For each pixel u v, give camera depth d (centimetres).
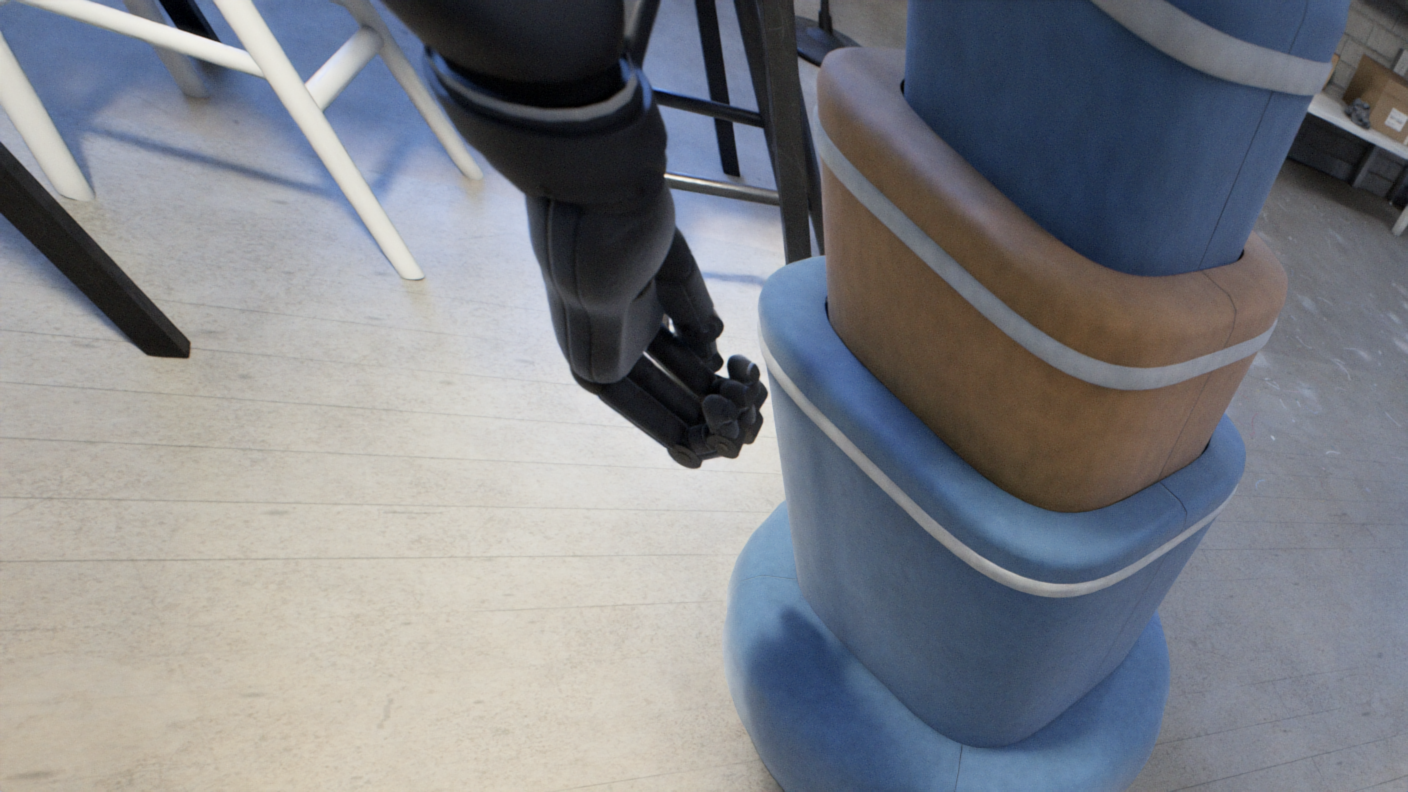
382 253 81.9
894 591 46.7
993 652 45.9
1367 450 166.9
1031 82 26.6
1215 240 34.0
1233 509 128.9
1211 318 33.2
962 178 29.3
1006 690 50.7
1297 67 28.2
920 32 28.5
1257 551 125.0
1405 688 121.7
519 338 83.6
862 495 41.4
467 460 73.0
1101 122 26.2
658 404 30.1
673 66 129.0
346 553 63.6
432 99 85.7
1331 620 123.3
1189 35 23.6
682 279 27.3
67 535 55.9
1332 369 184.4
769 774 68.9
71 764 49.3
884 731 57.1
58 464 58.1
